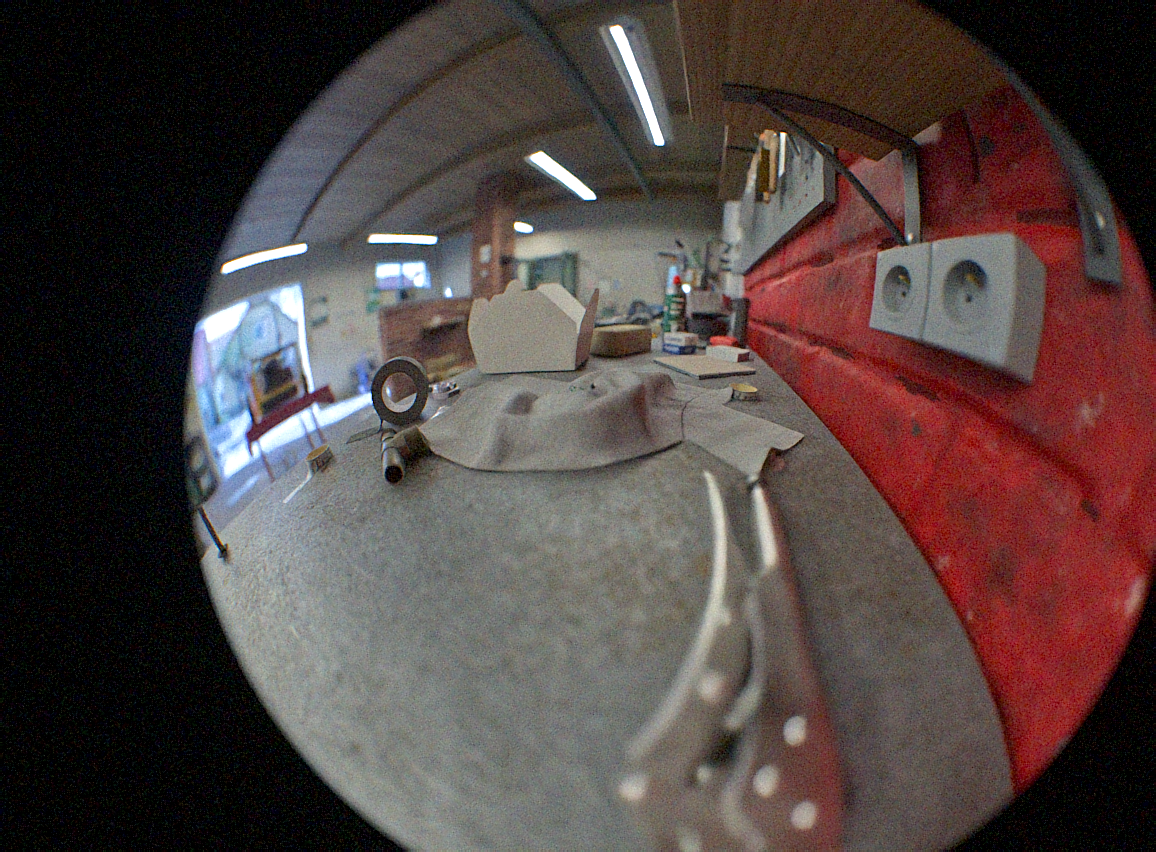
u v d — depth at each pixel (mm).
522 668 74
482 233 2551
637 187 3386
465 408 286
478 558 119
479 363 438
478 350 424
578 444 211
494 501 162
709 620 92
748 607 103
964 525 116
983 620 73
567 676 76
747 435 277
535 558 128
